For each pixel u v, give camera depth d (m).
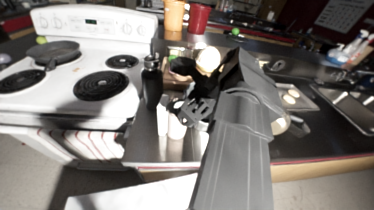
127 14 0.666
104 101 0.469
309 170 0.756
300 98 0.711
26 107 0.400
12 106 0.392
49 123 0.489
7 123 0.474
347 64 1.057
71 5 0.677
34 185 0.847
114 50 0.802
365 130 0.583
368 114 0.763
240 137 0.082
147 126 0.421
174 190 0.396
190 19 0.800
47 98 0.437
